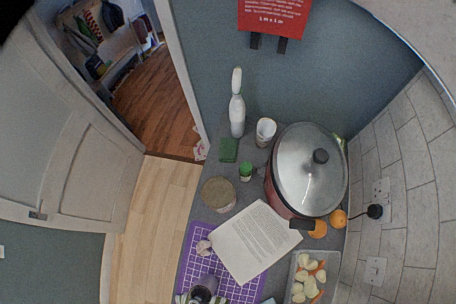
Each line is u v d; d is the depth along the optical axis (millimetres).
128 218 1401
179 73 492
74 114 585
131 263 1278
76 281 740
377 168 430
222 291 478
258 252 519
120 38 1496
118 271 1238
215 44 373
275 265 511
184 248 517
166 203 1460
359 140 557
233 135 618
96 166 922
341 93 445
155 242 1355
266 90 539
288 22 241
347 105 485
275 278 498
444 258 129
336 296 461
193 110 716
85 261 896
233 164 604
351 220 533
